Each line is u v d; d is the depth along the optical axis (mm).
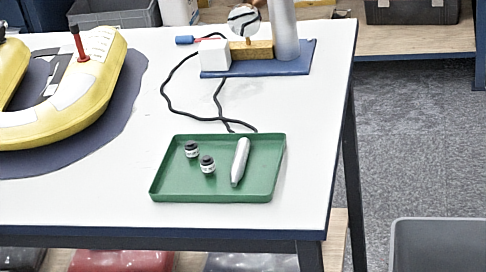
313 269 1456
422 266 2139
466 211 2673
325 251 2182
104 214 1488
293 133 1617
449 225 2048
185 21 3601
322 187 1458
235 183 1477
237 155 1533
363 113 3252
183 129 1690
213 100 1770
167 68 1926
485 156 2902
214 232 1419
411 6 3336
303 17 3609
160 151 1634
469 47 3170
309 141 1585
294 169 1516
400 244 2102
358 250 2357
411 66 3501
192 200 1468
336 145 1561
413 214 2700
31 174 1628
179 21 3599
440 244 2087
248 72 1827
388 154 2998
